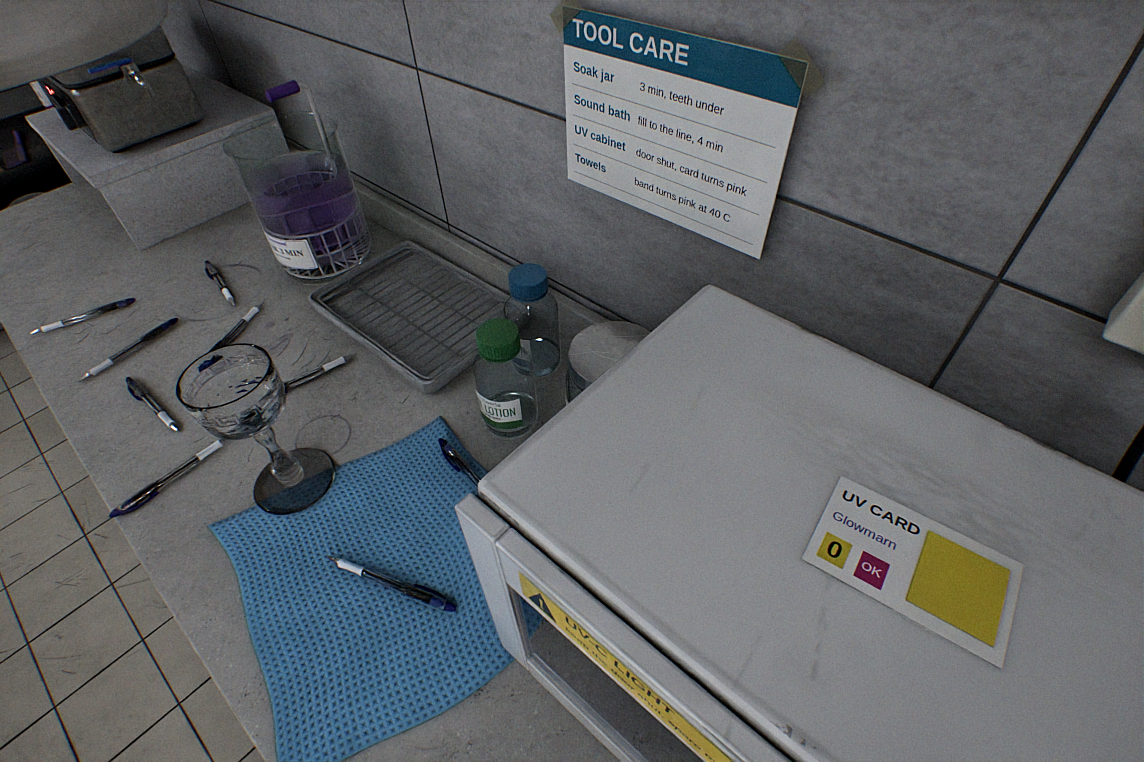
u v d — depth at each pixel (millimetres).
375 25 641
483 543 288
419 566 508
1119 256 308
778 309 491
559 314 688
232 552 518
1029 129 304
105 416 637
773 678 225
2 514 1559
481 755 409
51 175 1176
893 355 440
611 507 280
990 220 343
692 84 415
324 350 702
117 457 598
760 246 456
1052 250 329
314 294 747
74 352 711
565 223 616
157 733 1187
